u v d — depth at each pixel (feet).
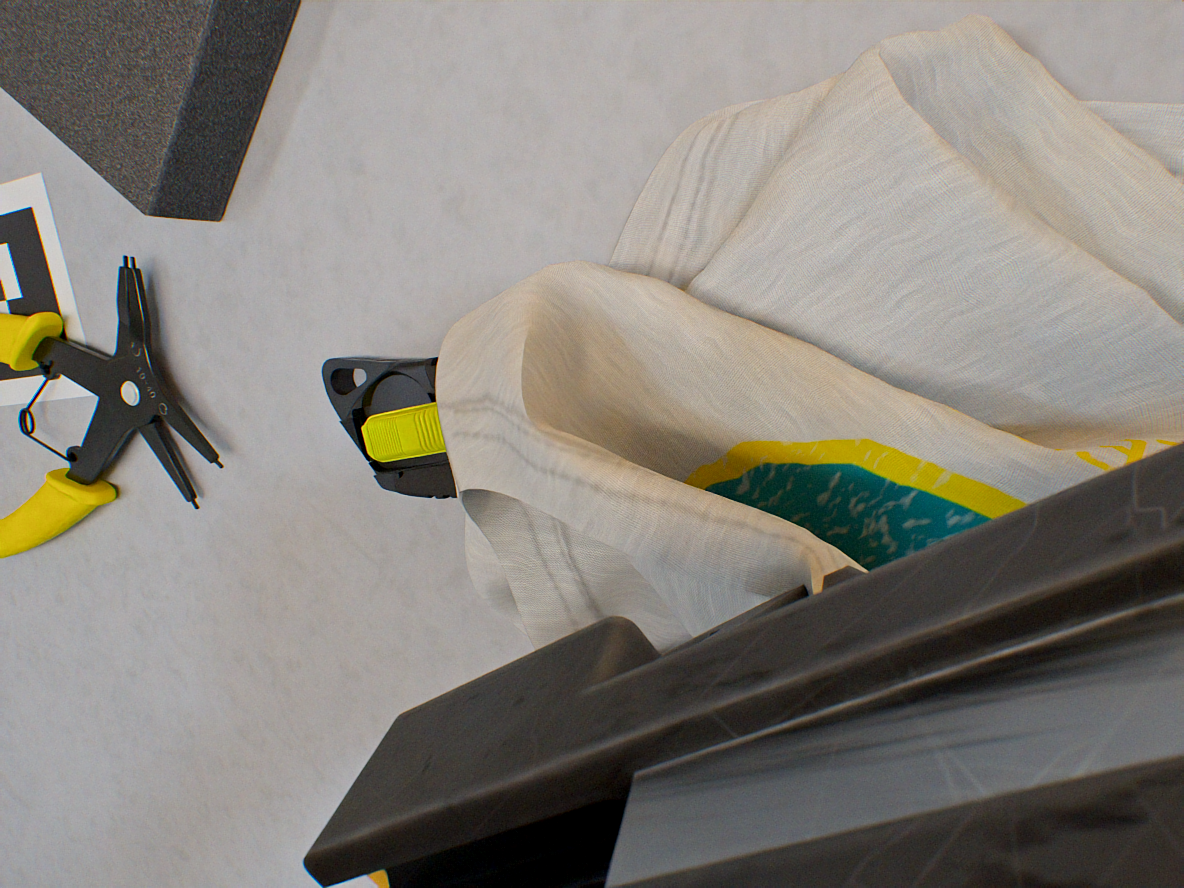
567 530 0.545
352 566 0.766
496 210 0.614
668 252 0.525
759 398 0.429
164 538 0.879
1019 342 0.416
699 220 0.510
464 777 0.180
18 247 0.866
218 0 0.587
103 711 1.010
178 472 0.817
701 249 0.514
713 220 0.506
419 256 0.653
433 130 0.621
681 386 0.460
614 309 0.482
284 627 0.829
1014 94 0.433
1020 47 0.451
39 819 1.139
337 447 0.739
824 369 0.416
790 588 0.331
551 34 0.564
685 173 0.509
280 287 0.724
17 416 0.941
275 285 0.726
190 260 0.764
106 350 0.847
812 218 0.428
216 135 0.665
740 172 0.489
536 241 0.606
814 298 0.443
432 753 0.204
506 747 0.179
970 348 0.427
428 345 0.670
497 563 0.587
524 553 0.563
